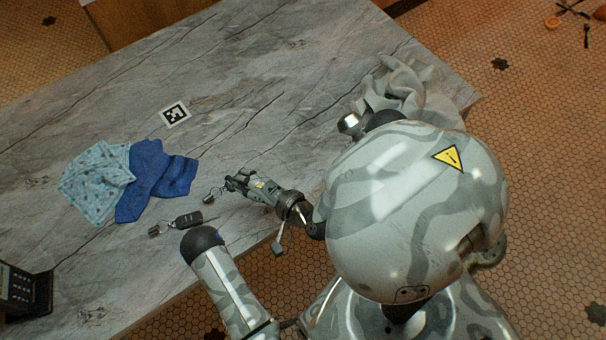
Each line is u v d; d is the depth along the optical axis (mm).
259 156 1005
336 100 1074
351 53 1149
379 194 302
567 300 1560
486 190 310
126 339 1394
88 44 2364
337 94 1083
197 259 645
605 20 2199
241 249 894
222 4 1276
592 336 1496
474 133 1936
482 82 2078
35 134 1074
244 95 1098
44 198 981
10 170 1025
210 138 1038
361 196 308
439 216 293
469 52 2178
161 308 889
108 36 1433
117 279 877
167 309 1625
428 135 321
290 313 1592
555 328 1515
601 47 2146
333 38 1181
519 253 1655
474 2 2356
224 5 1273
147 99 1110
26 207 972
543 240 1675
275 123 1049
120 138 1053
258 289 1643
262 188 787
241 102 1088
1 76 2281
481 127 1950
